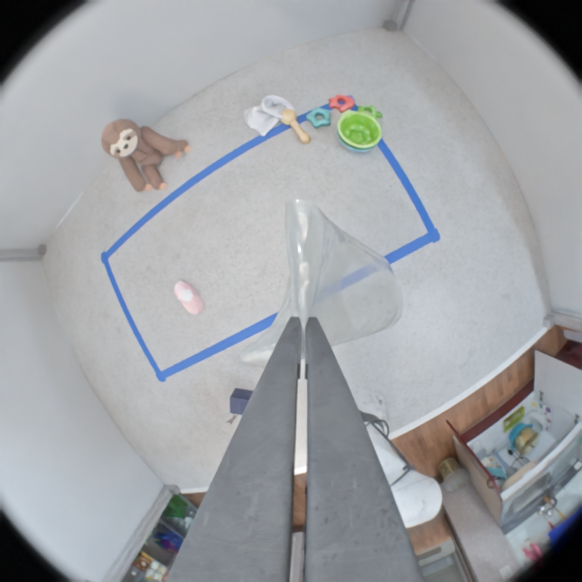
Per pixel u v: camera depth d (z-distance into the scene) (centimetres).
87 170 54.0
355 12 36.7
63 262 65.9
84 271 65.2
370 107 49.0
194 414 68.1
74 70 21.0
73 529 28.0
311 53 49.2
